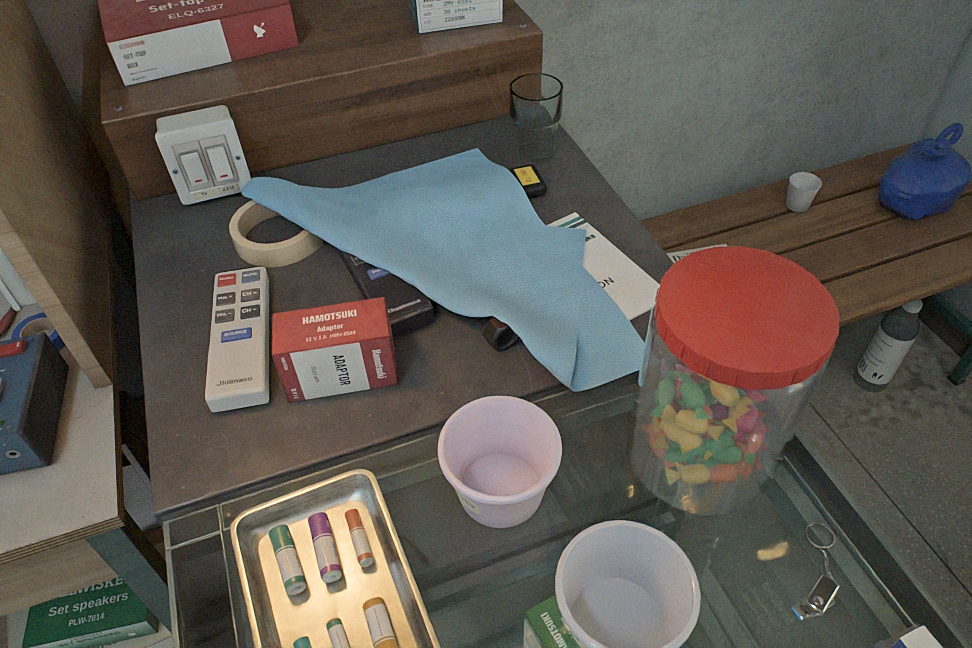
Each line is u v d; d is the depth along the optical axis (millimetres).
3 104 706
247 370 615
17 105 748
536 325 644
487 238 750
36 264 668
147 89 783
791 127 1554
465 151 863
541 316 667
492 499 486
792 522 572
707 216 1512
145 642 1029
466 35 846
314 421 608
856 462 1614
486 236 752
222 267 738
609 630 484
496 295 683
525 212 772
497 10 854
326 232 715
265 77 793
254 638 468
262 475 574
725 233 1475
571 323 665
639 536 475
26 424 689
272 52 831
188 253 754
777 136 1557
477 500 490
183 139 744
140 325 687
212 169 778
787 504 571
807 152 1627
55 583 746
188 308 700
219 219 790
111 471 720
